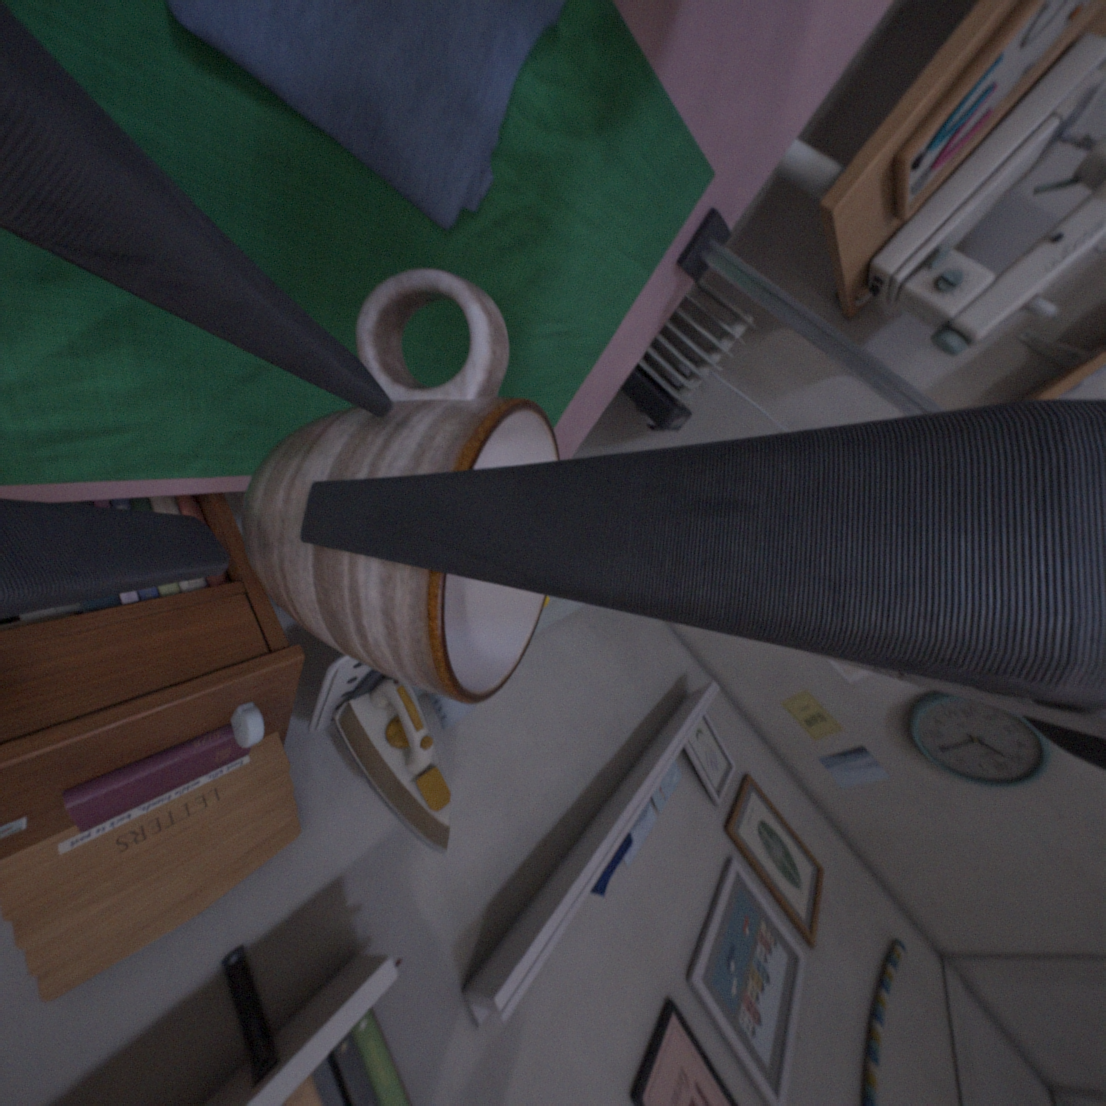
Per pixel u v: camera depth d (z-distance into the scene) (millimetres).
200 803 476
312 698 719
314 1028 384
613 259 402
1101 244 733
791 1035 759
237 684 394
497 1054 554
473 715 860
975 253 835
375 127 213
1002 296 667
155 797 441
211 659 399
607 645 1236
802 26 329
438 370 377
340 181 229
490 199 287
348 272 268
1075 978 933
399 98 210
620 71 273
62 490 264
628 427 1442
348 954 541
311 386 313
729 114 353
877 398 984
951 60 446
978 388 870
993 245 817
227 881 504
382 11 182
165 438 277
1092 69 558
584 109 278
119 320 217
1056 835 924
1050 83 581
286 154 207
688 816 984
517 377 452
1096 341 758
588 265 389
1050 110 586
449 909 630
